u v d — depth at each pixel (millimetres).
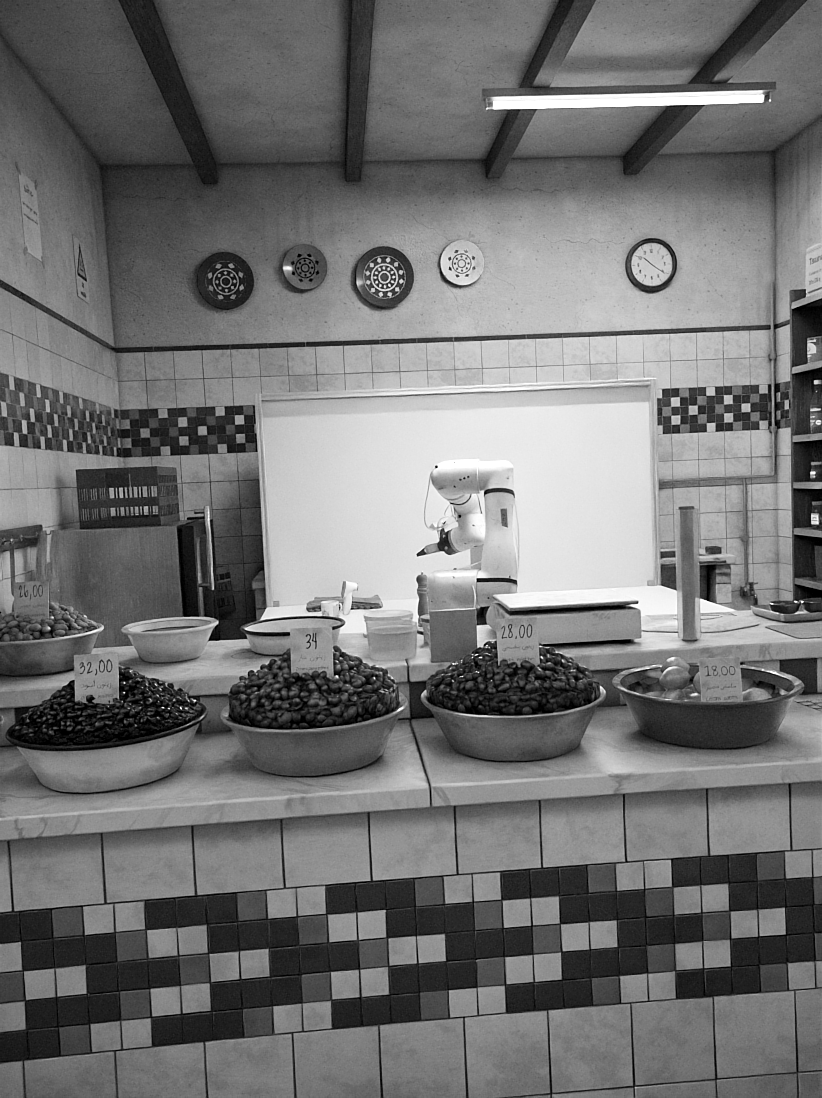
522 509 4530
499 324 5152
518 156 5059
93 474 3804
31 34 3509
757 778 1621
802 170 4913
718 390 5270
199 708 1749
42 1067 1590
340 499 4457
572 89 3930
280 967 1611
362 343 5092
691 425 5273
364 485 4461
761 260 5240
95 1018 1592
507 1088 1659
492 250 5120
